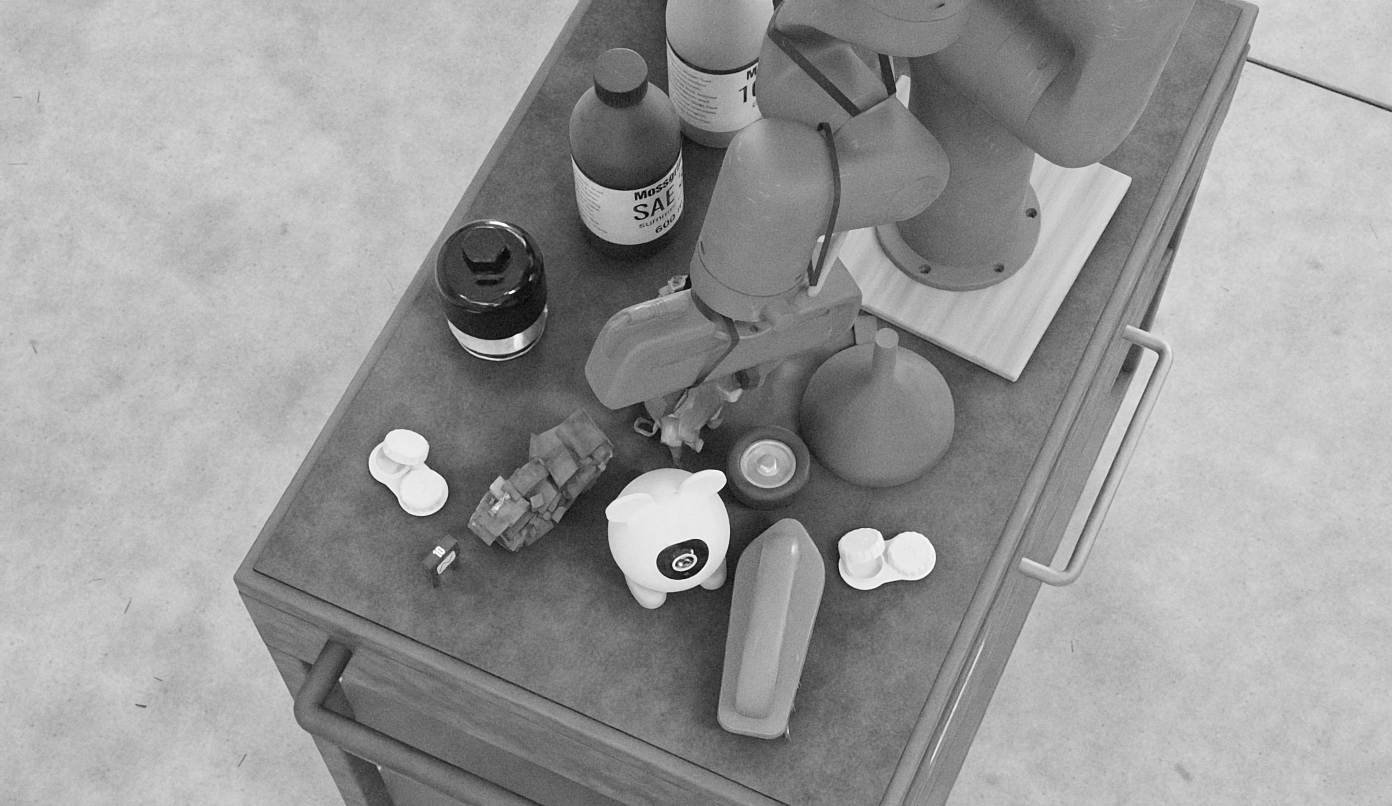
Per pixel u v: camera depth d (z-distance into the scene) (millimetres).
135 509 2654
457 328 1792
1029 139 1594
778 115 1618
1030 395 1818
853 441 1766
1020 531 1775
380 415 1815
